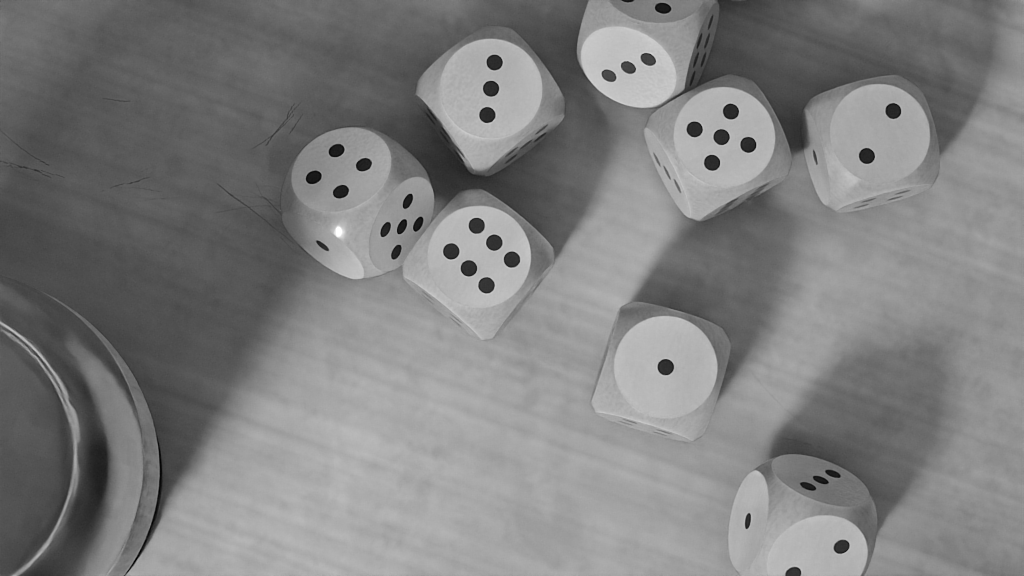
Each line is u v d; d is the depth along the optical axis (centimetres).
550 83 56.5
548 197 58.9
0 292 48.5
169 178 58.7
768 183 56.9
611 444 58.2
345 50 59.3
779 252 58.9
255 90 59.1
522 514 58.0
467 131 56.0
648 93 56.9
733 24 59.6
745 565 55.3
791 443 58.4
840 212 58.3
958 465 58.4
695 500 58.1
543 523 57.9
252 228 58.6
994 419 58.6
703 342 55.6
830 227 59.0
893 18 59.8
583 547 57.9
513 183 59.0
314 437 58.0
